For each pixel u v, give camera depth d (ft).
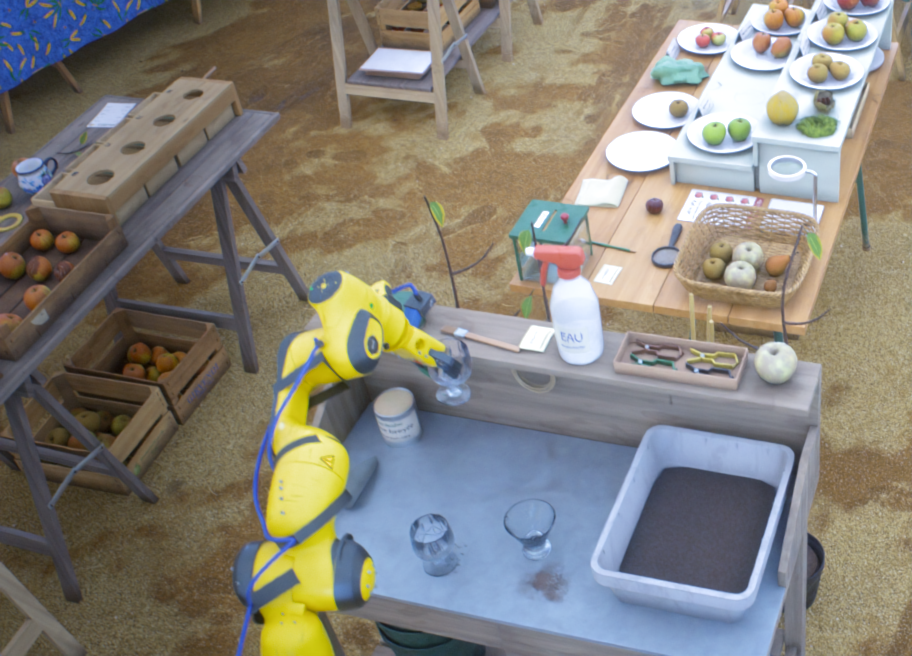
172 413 12.238
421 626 7.938
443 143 16.406
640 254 10.488
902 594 10.856
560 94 17.389
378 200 15.391
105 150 11.076
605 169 11.476
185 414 12.353
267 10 19.536
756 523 7.885
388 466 8.436
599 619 7.498
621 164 11.474
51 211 10.475
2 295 10.052
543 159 16.104
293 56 18.317
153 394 11.811
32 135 16.679
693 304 9.384
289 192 15.533
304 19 19.263
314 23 19.150
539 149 16.289
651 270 10.322
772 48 12.343
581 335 7.519
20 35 16.109
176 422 12.333
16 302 9.955
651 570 7.595
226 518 11.413
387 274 14.247
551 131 16.633
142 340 13.098
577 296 7.361
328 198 15.427
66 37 16.761
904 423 12.466
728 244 10.318
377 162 16.057
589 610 7.548
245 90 17.544
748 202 11.068
